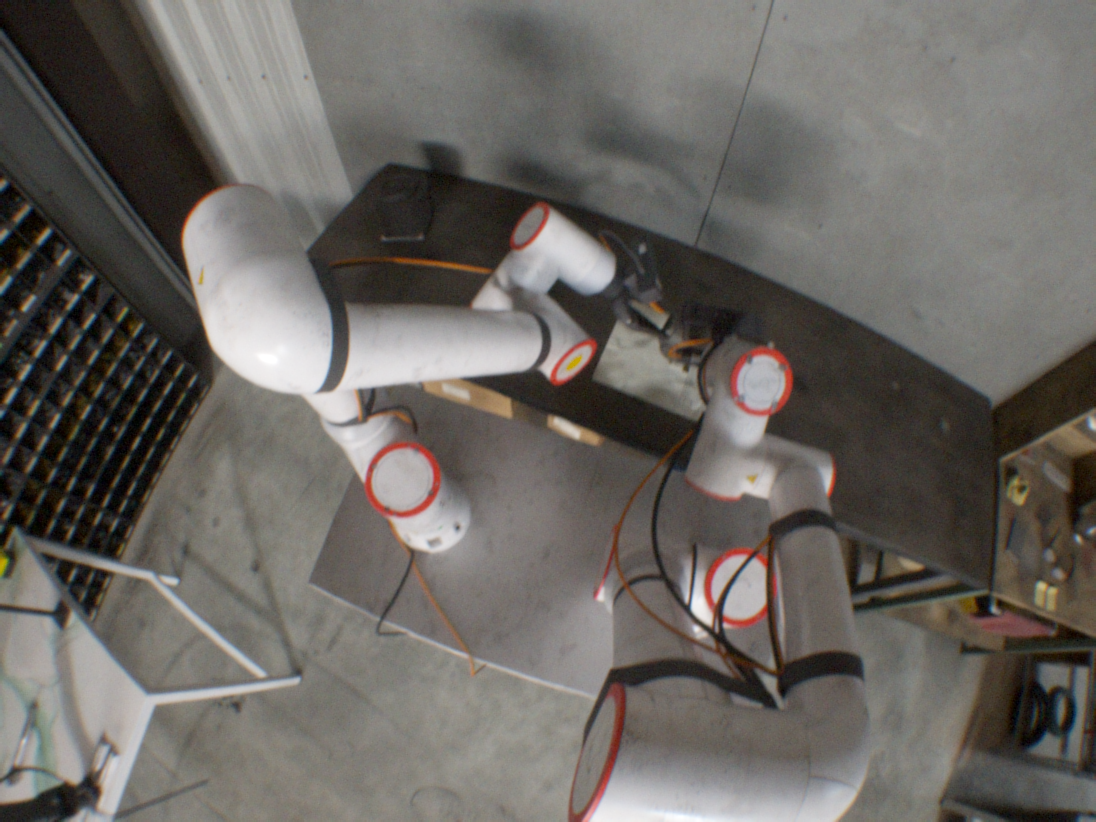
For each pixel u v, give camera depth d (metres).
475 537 0.860
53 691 0.668
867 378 1.046
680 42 0.723
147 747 1.298
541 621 0.798
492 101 1.034
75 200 1.168
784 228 1.011
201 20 0.996
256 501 1.826
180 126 1.590
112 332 1.347
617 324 1.089
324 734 1.437
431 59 0.960
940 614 1.344
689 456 0.962
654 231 1.224
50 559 1.258
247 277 0.314
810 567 0.404
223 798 1.254
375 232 1.222
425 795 1.357
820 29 0.566
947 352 1.013
